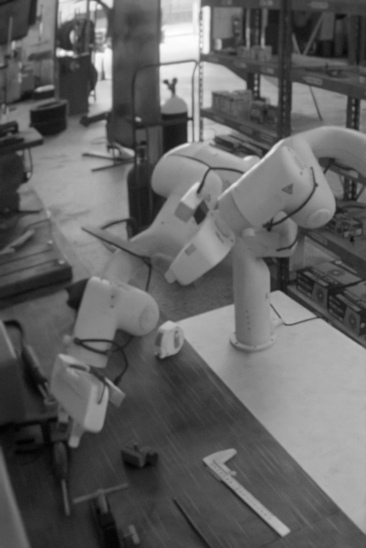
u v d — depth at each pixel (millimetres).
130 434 1243
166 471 1162
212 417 1308
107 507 971
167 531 1037
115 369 1434
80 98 8928
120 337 1555
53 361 1446
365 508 1266
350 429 1476
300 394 1581
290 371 1664
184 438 1246
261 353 1730
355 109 3501
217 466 1175
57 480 1111
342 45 15440
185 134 4420
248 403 1538
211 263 960
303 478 1172
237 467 1186
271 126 3611
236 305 1709
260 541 1037
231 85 10867
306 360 1712
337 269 3633
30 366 1360
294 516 1090
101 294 1081
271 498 1124
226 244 1000
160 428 1266
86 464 1156
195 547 1014
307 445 1420
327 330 1852
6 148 1634
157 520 1056
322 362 1708
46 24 11155
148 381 1402
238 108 3704
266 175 959
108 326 1100
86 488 1102
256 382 1614
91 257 4306
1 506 131
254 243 1618
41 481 1103
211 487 1136
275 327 1797
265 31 3721
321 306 3482
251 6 3286
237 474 1170
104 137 7491
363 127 8041
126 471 1152
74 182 5855
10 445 1177
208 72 12475
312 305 3487
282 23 3079
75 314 1645
